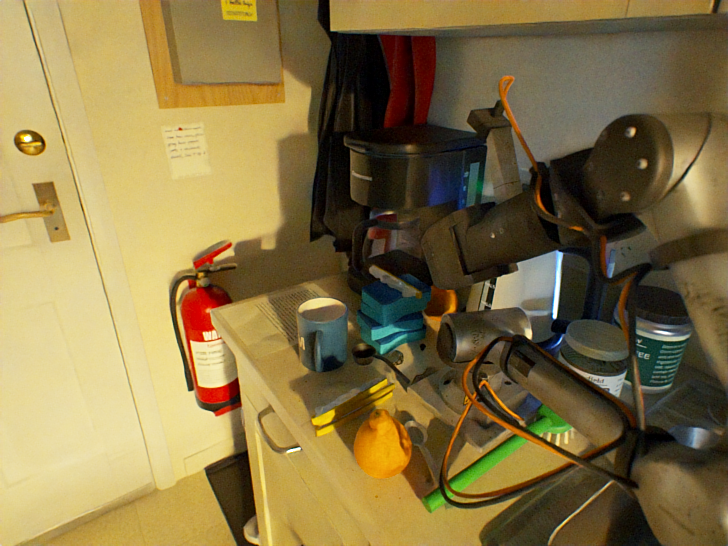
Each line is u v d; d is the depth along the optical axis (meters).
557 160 0.378
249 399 0.975
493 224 0.462
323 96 1.274
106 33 1.063
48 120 1.061
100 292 1.258
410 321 0.790
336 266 1.693
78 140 1.094
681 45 0.684
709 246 0.275
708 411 0.661
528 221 0.418
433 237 0.552
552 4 0.496
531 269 0.713
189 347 1.338
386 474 0.532
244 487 1.600
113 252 1.225
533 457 0.588
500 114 0.505
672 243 0.292
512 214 0.436
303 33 1.318
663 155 0.283
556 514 0.514
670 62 0.700
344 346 0.736
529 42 0.877
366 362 0.736
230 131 1.299
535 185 0.388
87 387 1.331
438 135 0.868
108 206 1.179
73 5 1.014
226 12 1.104
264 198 1.431
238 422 1.693
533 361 0.484
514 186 0.503
